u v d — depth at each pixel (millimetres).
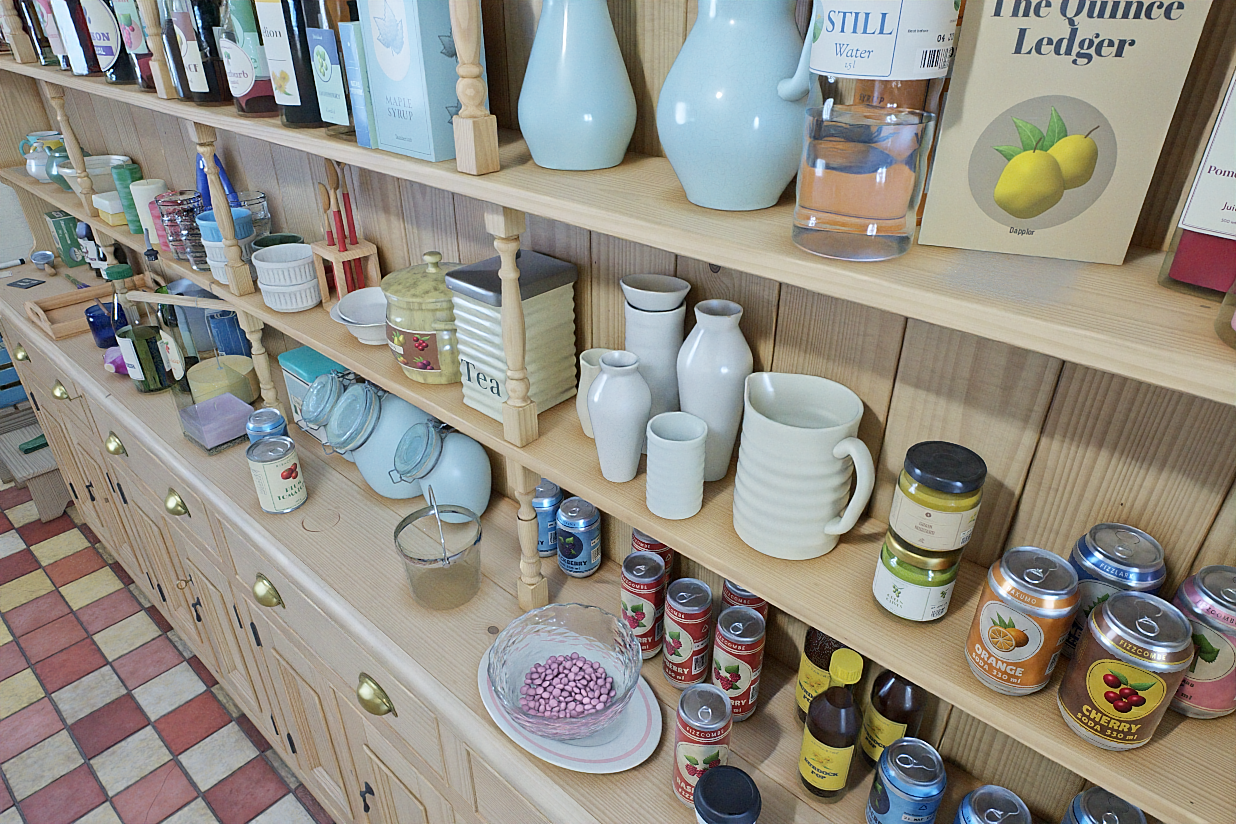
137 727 2068
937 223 570
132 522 2157
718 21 596
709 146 613
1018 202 544
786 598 736
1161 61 479
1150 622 550
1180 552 643
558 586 1157
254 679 1841
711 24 600
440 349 1058
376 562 1203
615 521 1159
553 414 1030
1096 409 644
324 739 1640
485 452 1275
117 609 2445
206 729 2062
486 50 966
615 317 992
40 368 2216
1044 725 610
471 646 1055
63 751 2005
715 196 652
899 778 764
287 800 1887
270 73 970
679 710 796
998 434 710
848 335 775
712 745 785
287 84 959
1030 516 718
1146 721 562
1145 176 510
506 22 926
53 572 2595
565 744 904
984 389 703
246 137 1494
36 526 2807
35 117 2296
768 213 655
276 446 1297
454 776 1133
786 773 889
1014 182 539
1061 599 578
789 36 599
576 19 729
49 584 2545
